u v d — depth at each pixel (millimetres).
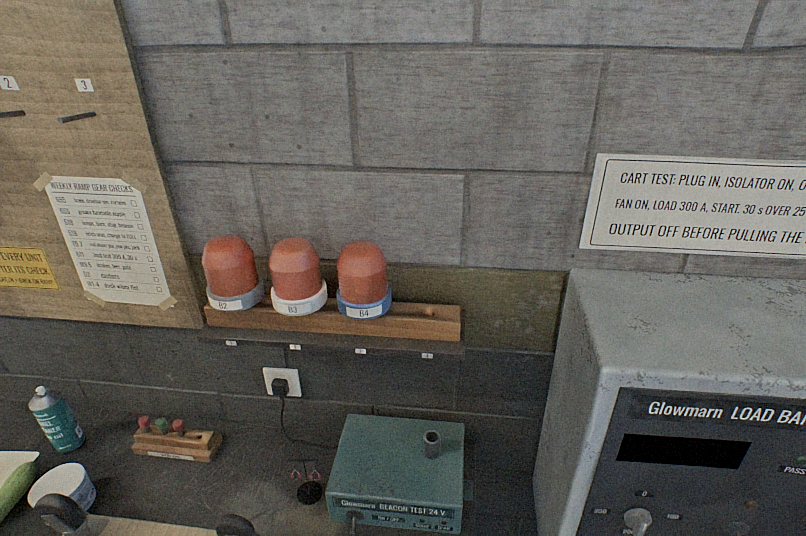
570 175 847
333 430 1256
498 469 1272
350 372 1152
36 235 1021
